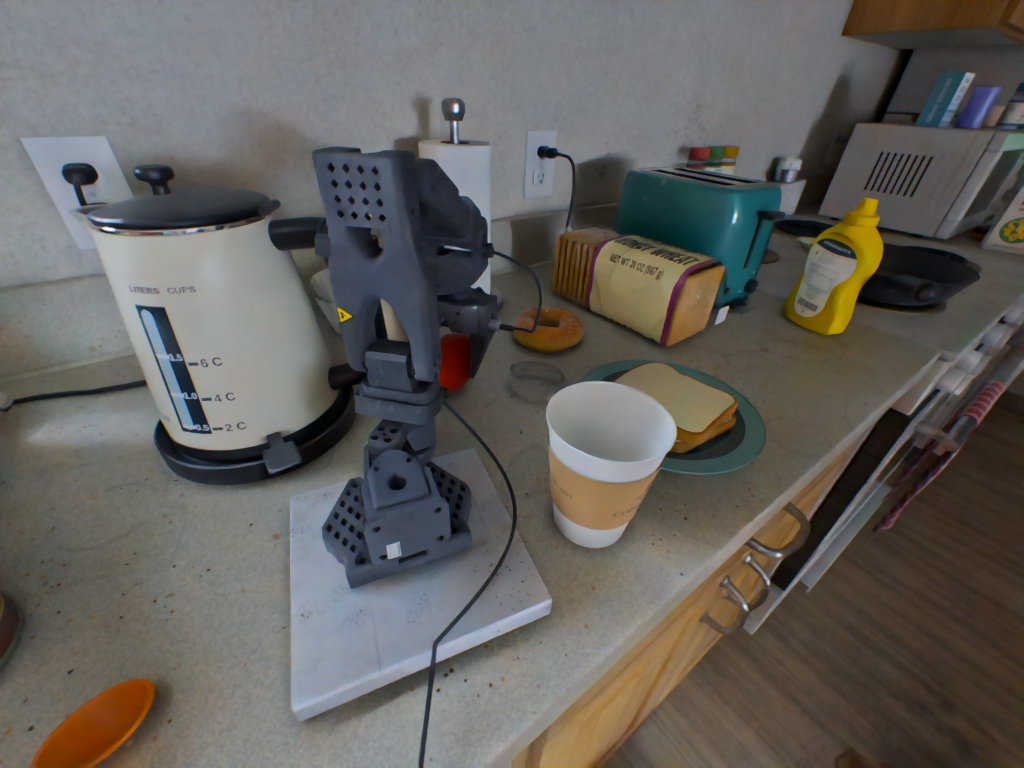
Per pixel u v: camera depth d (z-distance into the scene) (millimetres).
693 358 587
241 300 321
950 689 1073
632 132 895
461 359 467
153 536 330
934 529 1482
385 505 253
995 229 1079
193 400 338
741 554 564
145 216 279
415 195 235
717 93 990
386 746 230
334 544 291
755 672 1090
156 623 278
